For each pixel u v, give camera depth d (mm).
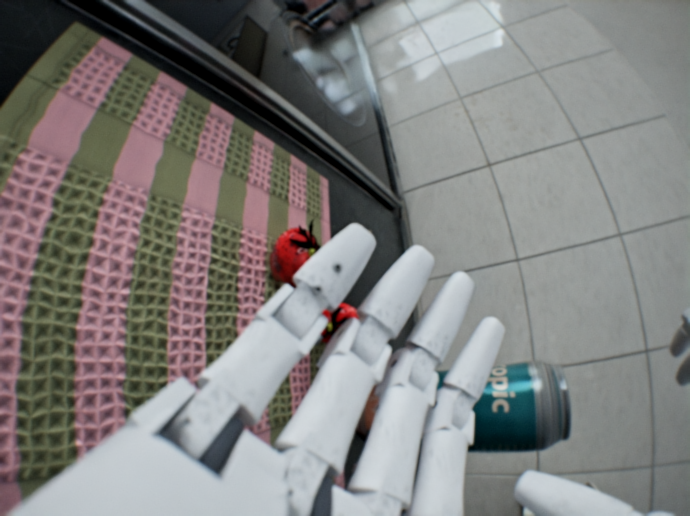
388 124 479
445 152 400
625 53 226
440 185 397
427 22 466
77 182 76
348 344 63
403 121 461
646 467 148
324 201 237
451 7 434
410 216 420
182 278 113
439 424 63
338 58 344
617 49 233
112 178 90
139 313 92
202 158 135
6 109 50
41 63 60
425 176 416
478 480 267
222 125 152
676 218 182
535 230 301
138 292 93
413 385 65
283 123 211
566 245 273
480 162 363
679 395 148
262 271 159
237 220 150
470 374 72
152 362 91
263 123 192
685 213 174
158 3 101
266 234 168
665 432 147
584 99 267
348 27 473
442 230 384
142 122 104
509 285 312
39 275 60
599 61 249
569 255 269
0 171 50
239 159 160
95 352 72
